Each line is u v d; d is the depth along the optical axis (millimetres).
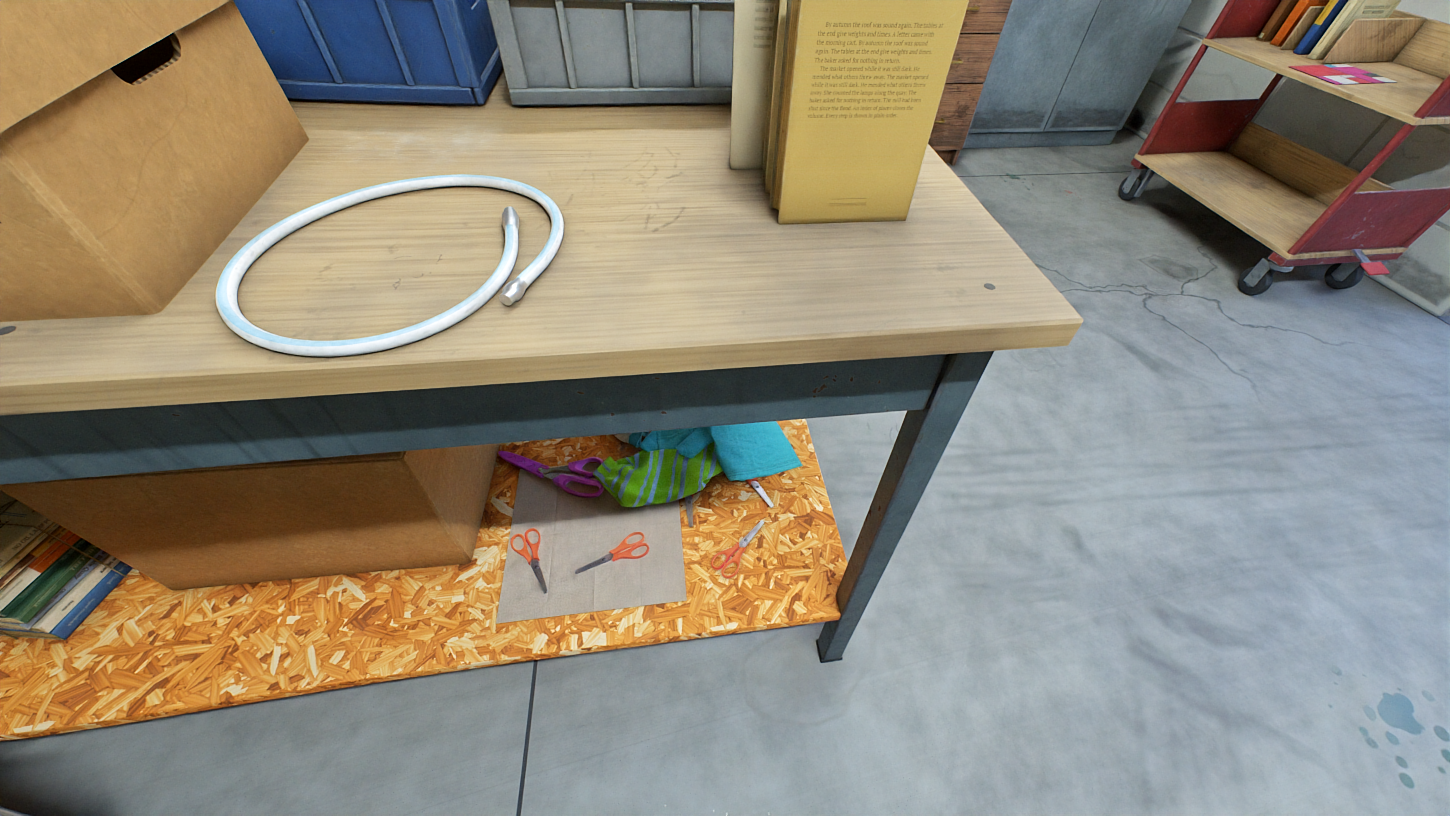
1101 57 2589
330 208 487
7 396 350
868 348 430
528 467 1072
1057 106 2721
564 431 503
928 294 456
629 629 884
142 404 368
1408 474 1484
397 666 830
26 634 833
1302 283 2092
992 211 2378
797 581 954
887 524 706
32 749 934
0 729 763
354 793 906
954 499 1353
